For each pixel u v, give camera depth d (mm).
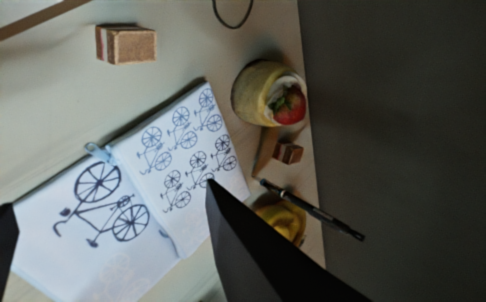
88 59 215
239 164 345
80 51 210
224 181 336
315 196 567
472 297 462
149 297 327
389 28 319
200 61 286
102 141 239
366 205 511
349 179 503
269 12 335
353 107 412
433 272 491
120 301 284
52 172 219
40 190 210
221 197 73
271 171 431
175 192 292
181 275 354
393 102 366
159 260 306
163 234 306
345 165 490
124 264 275
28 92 195
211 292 409
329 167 521
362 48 353
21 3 175
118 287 276
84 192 232
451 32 283
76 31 204
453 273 461
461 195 374
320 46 392
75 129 222
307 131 474
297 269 53
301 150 420
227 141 318
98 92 226
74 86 213
